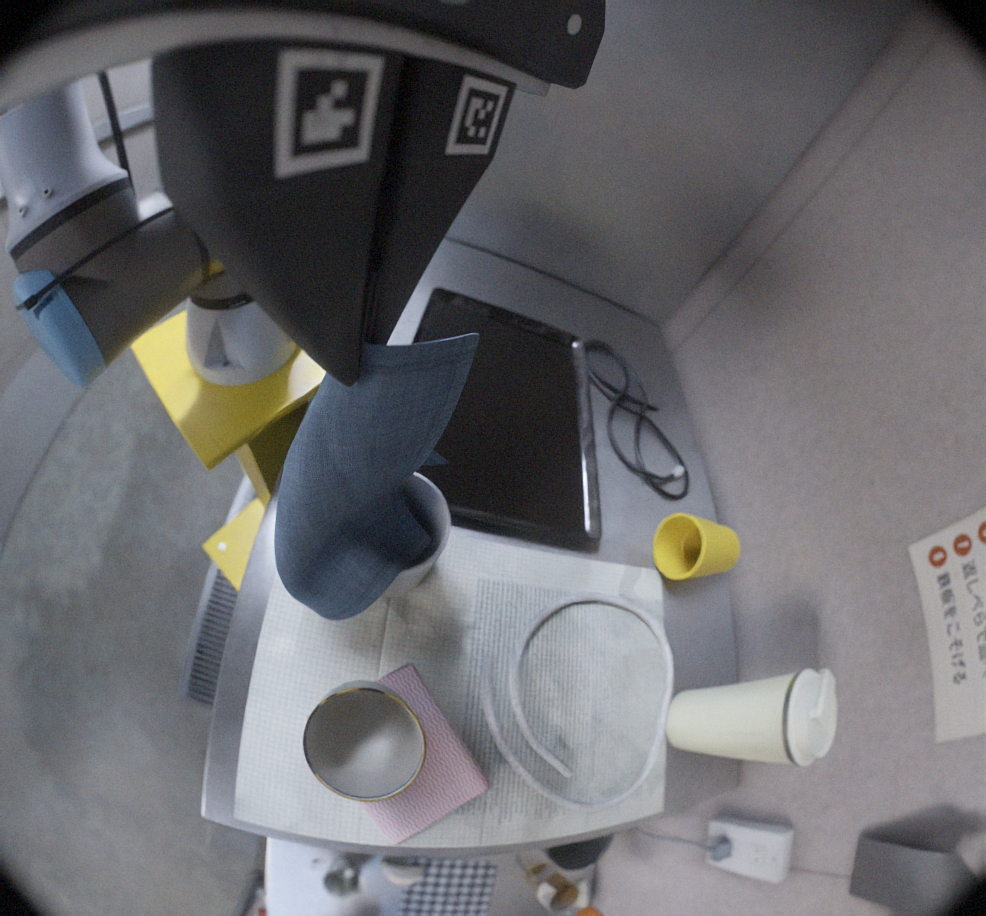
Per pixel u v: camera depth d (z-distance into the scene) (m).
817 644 0.287
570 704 0.297
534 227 0.609
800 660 0.300
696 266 0.623
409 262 0.082
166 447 0.939
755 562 0.416
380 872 0.324
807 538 0.346
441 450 0.385
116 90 0.344
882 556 0.242
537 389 0.487
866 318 0.290
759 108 0.319
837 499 0.316
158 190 0.131
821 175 0.327
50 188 0.055
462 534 0.350
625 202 0.539
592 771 0.265
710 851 0.235
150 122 0.581
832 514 0.319
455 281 0.563
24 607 0.461
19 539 0.529
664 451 0.532
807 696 0.186
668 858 0.307
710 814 0.300
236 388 0.296
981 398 0.144
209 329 0.246
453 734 0.240
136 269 0.127
